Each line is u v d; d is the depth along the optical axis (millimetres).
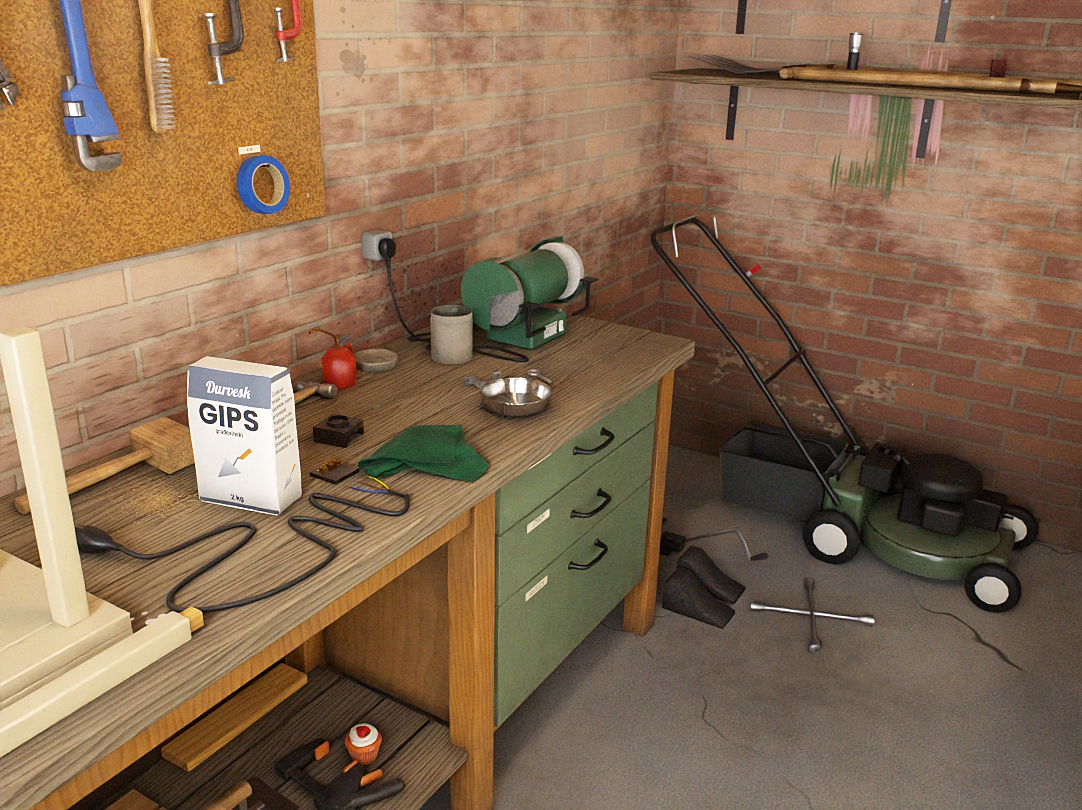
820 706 2542
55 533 1179
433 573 2041
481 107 2566
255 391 1511
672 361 2389
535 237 2947
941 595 3049
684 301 3809
